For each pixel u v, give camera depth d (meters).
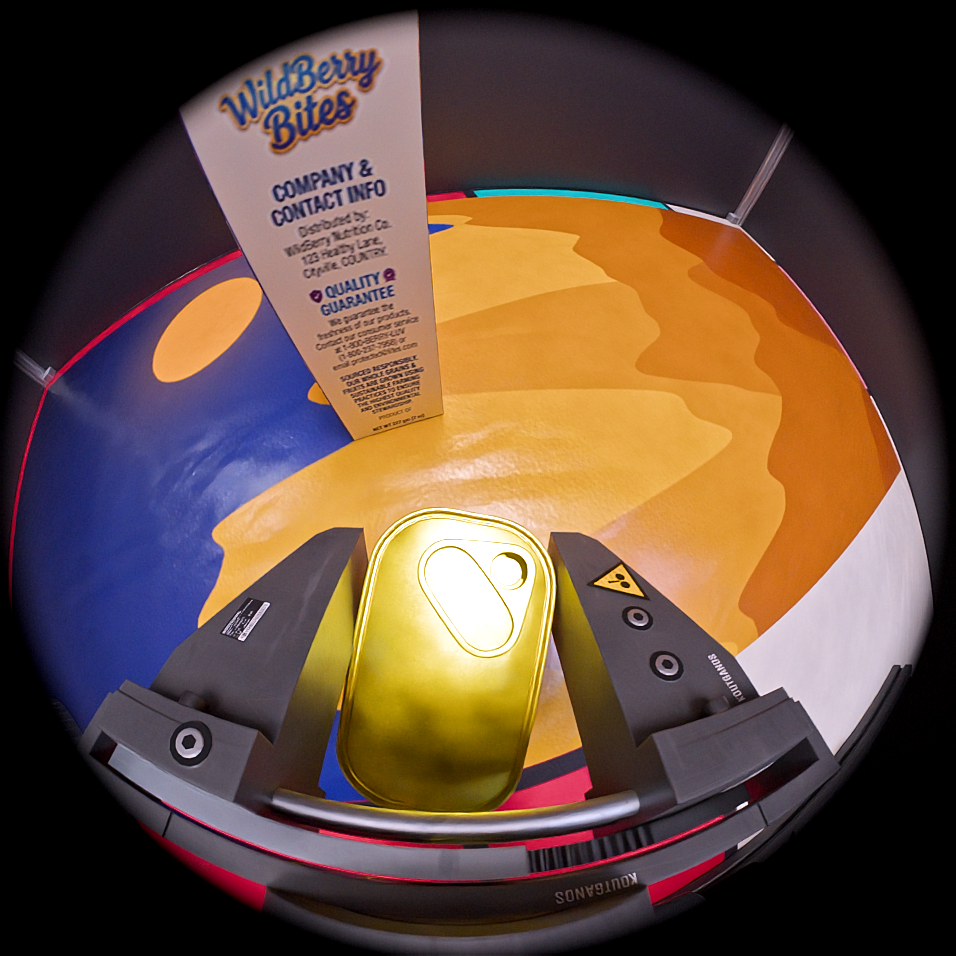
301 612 0.066
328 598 0.071
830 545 0.183
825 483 0.204
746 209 0.347
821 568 0.177
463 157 0.279
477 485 0.191
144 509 0.176
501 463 0.196
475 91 0.193
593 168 0.312
